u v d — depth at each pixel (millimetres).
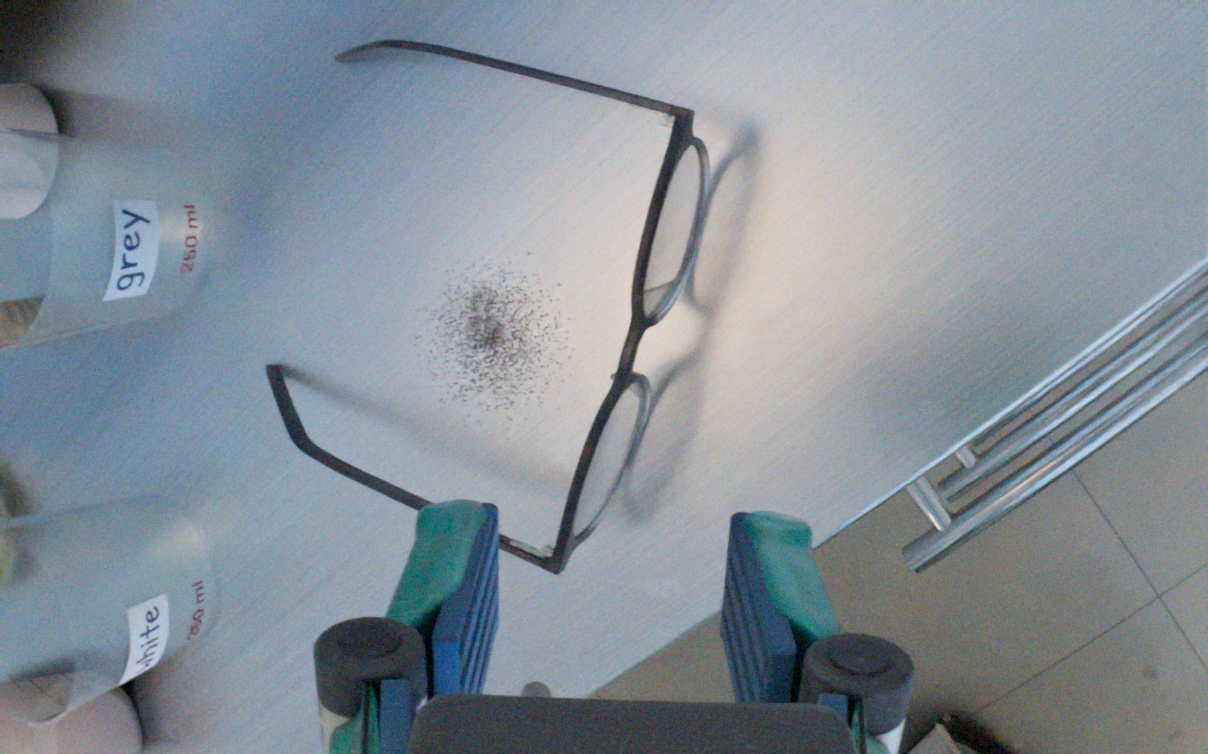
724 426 342
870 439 325
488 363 369
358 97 375
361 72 374
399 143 371
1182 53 278
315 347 394
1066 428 1108
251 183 397
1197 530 1067
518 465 370
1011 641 1155
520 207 358
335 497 399
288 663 419
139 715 458
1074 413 503
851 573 1213
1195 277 605
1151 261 289
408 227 374
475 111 359
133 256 363
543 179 354
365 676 141
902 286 316
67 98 429
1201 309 473
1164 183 285
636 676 1327
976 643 1170
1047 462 398
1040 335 303
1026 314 304
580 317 355
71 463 452
